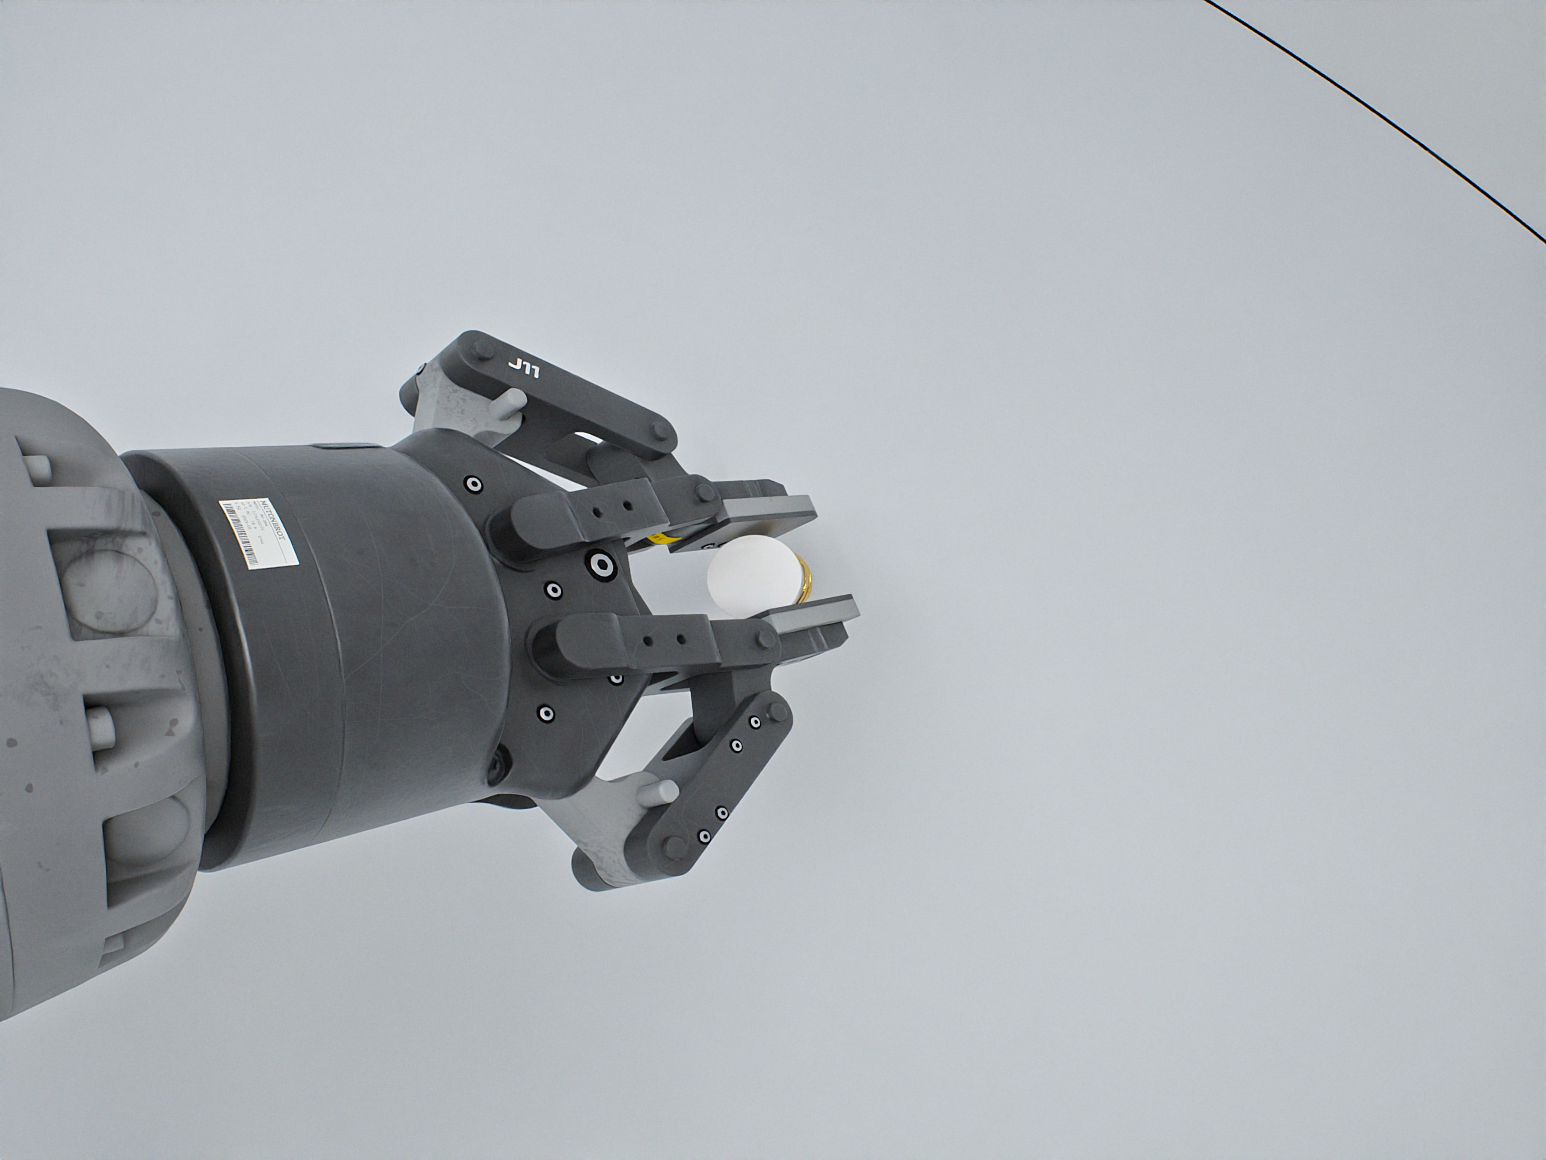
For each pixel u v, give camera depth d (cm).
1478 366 39.6
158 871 12.4
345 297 38.4
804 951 35.9
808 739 36.9
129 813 11.7
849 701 37.1
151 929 13.0
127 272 38.4
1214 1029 35.9
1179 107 40.6
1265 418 38.9
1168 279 39.5
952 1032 35.6
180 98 39.4
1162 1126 35.3
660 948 35.8
